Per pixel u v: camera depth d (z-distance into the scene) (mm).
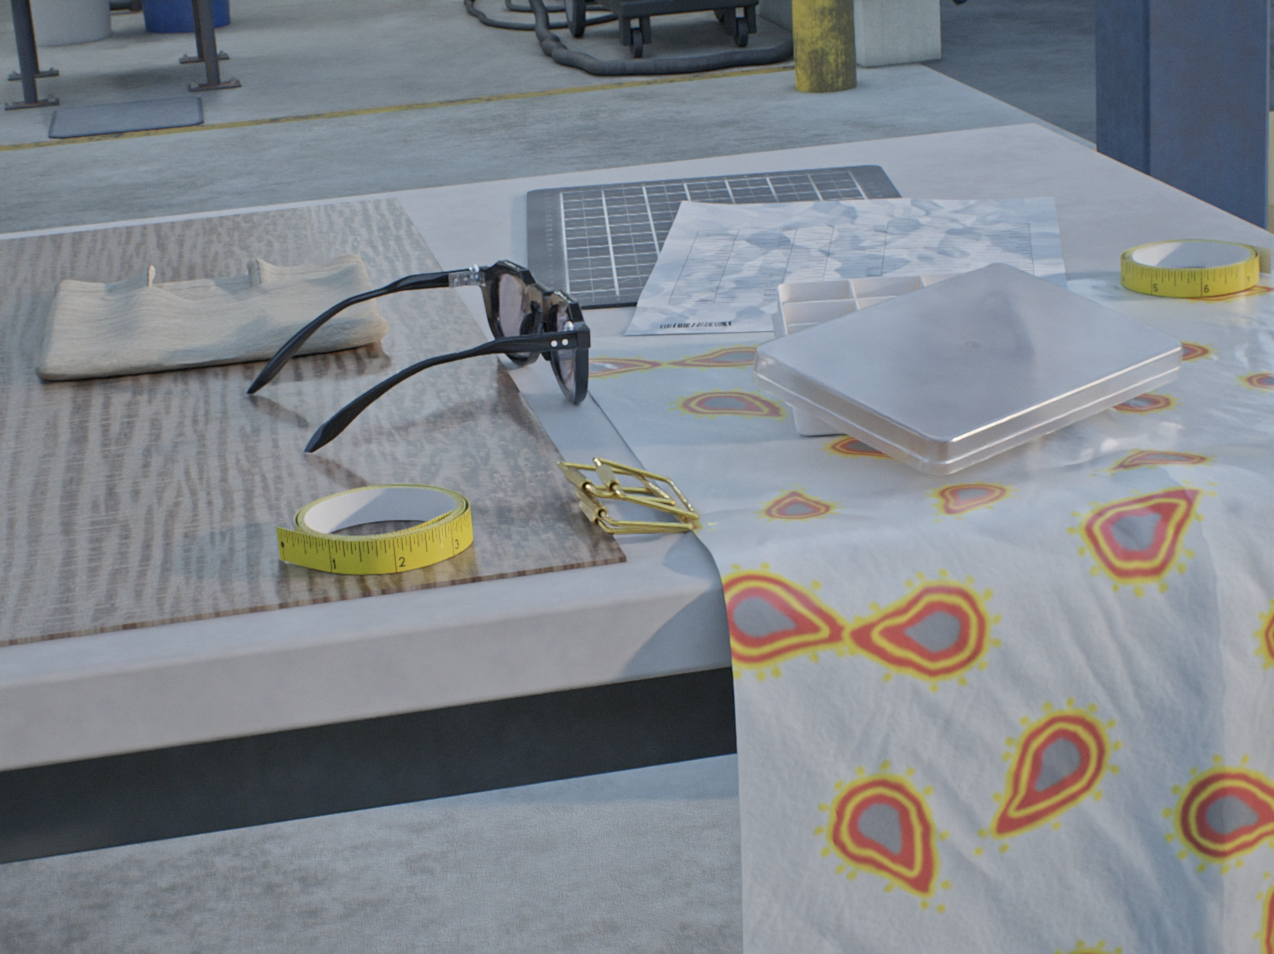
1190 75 2270
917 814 953
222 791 972
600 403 1150
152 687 896
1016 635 943
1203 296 1253
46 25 7839
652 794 2532
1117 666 953
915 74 6356
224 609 928
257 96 6699
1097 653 951
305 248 1481
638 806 2508
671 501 989
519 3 8067
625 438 1098
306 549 962
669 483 1024
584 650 926
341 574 955
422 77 6815
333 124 6229
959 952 975
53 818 961
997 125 5664
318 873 2417
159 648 902
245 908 2359
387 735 979
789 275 1341
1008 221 1437
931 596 937
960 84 6181
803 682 930
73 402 1203
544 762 996
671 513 978
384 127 6144
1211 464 1001
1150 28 2250
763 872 948
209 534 1009
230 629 915
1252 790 971
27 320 1361
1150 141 2281
